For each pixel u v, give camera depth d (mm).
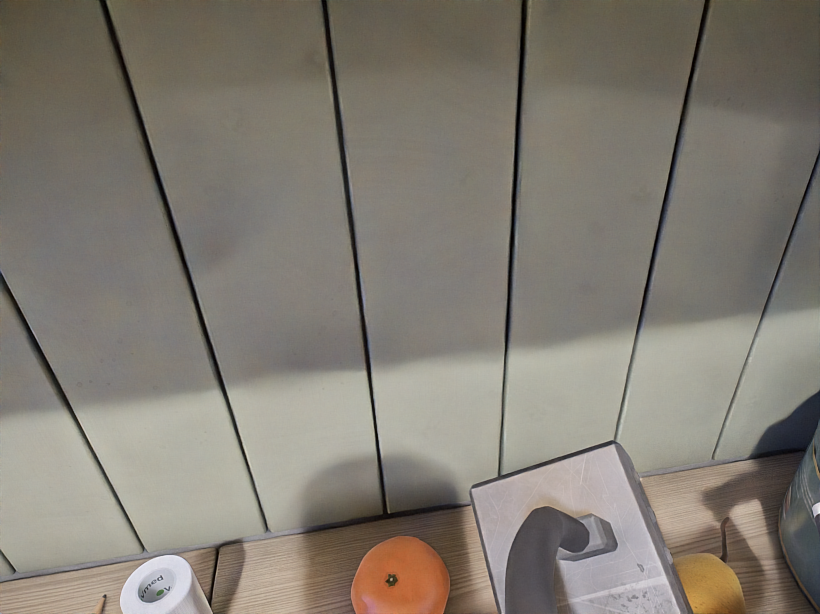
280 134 296
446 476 464
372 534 466
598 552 122
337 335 371
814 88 328
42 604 429
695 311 408
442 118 305
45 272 317
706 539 447
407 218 333
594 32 293
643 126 325
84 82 269
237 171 303
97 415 376
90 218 305
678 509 471
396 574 386
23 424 371
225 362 369
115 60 267
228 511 446
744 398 468
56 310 331
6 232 302
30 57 260
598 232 359
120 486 414
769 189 361
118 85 272
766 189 361
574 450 471
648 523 129
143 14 258
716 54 309
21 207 296
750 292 406
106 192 298
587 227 356
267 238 326
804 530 401
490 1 277
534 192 337
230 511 446
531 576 73
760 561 430
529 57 294
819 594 388
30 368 349
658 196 351
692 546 443
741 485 488
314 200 318
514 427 444
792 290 411
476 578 429
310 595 425
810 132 343
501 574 138
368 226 332
